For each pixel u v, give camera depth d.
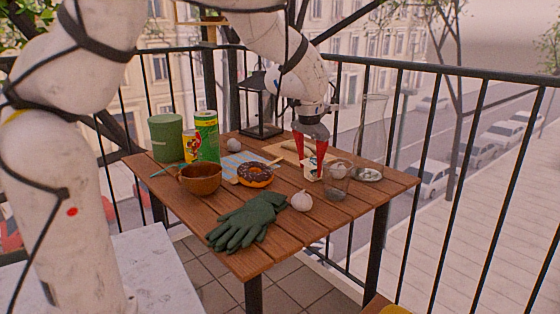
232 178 0.928
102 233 0.443
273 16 0.573
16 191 0.357
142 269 0.604
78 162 0.381
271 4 0.478
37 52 0.375
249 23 0.557
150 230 0.715
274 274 1.603
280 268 1.641
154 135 1.023
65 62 0.362
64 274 0.417
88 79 0.374
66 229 0.398
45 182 0.362
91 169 0.401
